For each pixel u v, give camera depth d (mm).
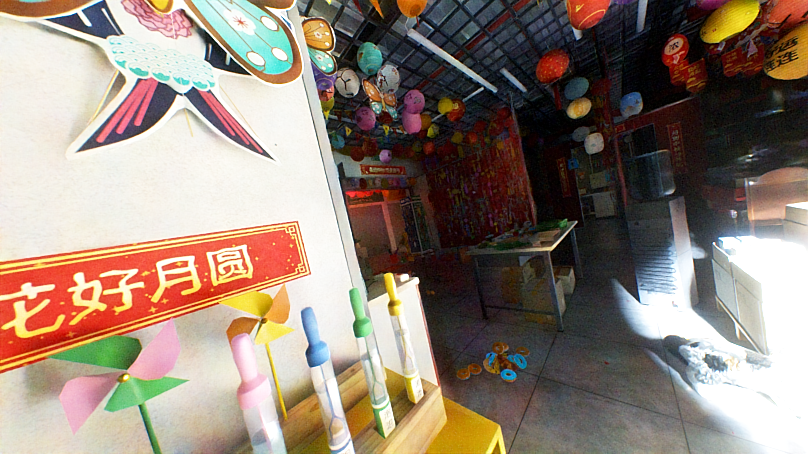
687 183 4730
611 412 1142
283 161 614
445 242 6069
